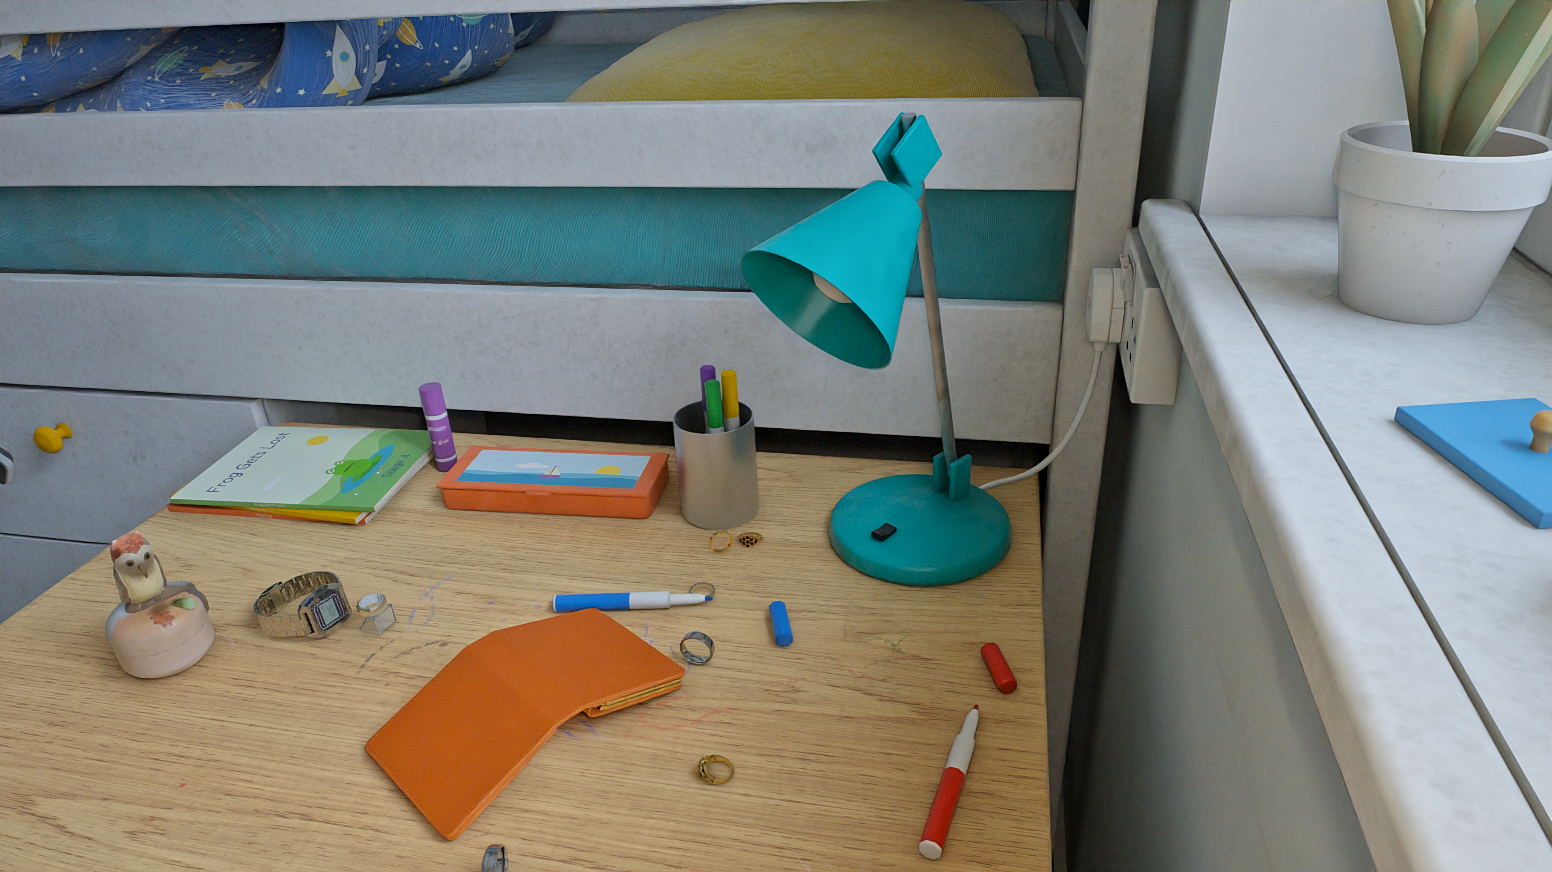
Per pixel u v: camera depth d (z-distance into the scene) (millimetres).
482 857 574
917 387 900
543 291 940
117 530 1215
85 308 1061
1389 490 342
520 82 1364
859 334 716
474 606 789
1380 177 447
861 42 975
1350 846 331
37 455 1183
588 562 837
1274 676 428
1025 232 831
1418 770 232
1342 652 272
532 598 795
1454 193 430
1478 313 480
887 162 684
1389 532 319
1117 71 734
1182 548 641
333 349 1017
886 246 646
